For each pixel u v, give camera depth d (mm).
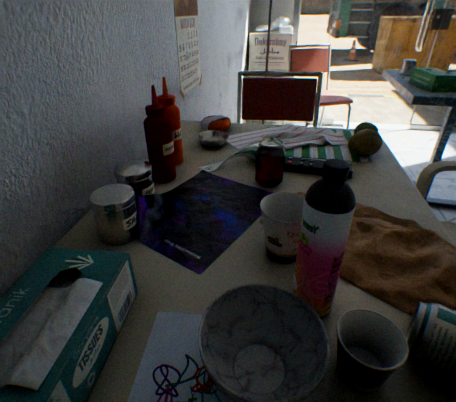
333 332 385
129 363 354
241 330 369
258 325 373
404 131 3209
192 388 330
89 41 628
